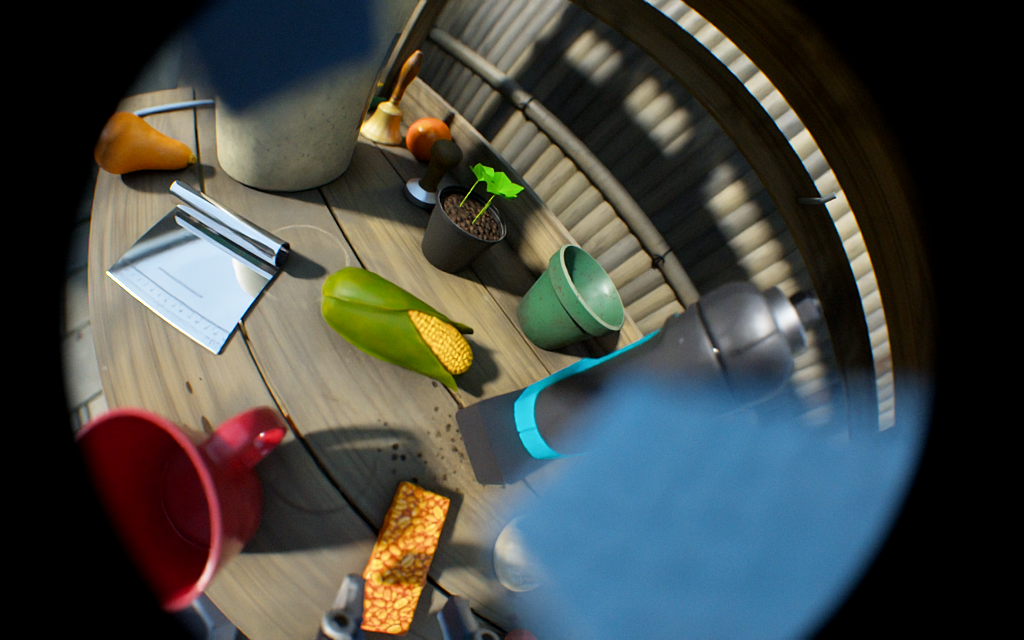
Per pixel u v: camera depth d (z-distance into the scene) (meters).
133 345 0.085
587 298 0.377
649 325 0.559
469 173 0.415
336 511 0.143
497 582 0.177
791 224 0.188
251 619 0.065
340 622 0.064
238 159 0.164
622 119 0.409
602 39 0.342
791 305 0.094
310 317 0.197
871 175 0.085
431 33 0.484
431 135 0.353
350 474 0.163
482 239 0.266
